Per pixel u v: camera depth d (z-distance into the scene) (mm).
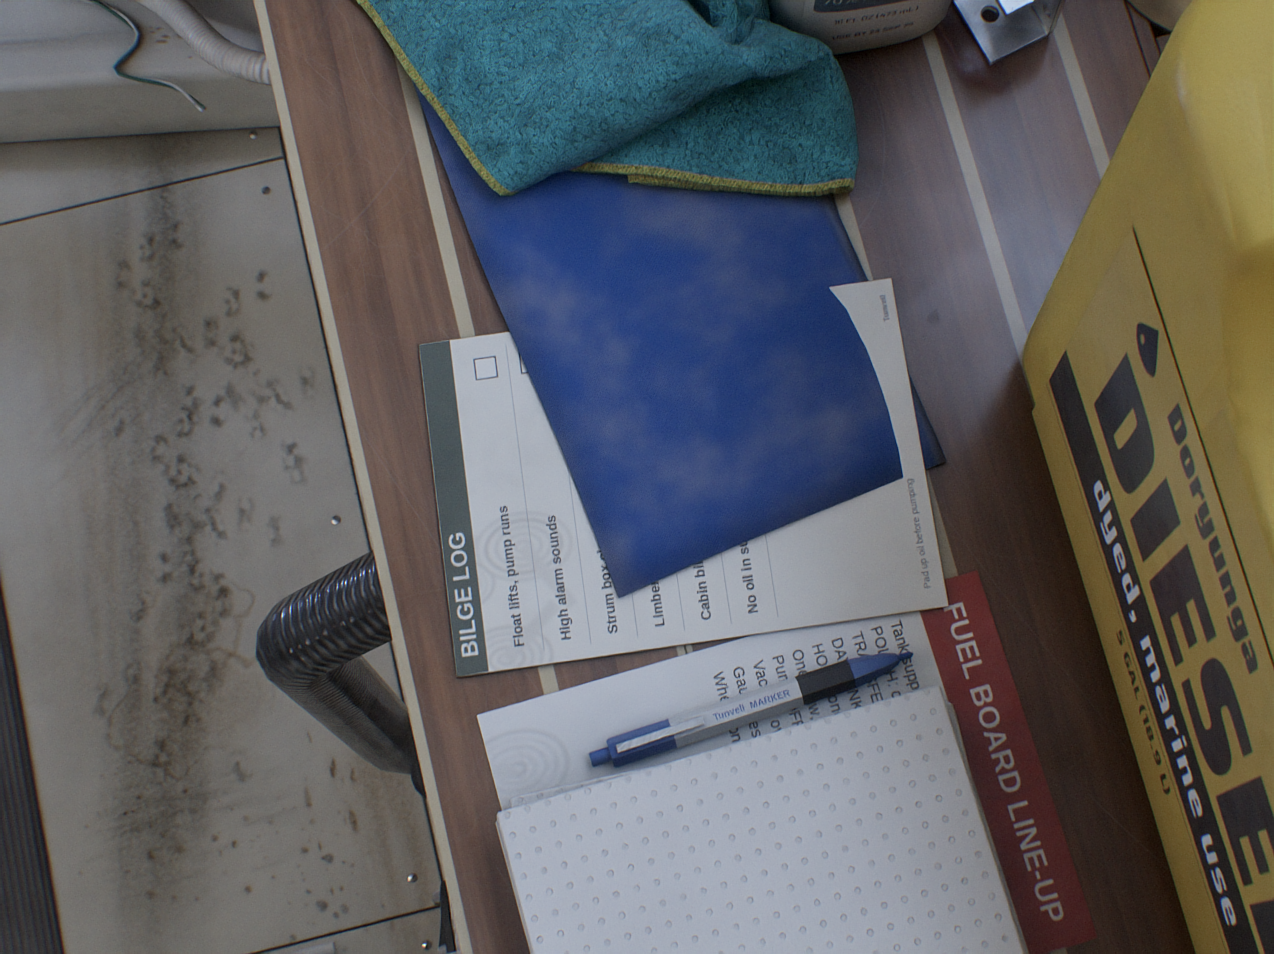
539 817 810
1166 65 598
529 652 853
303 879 1899
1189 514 667
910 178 906
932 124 912
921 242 898
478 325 891
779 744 816
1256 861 686
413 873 1899
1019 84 916
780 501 866
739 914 800
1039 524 867
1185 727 733
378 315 893
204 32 1856
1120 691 814
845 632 856
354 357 888
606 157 896
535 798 826
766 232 897
